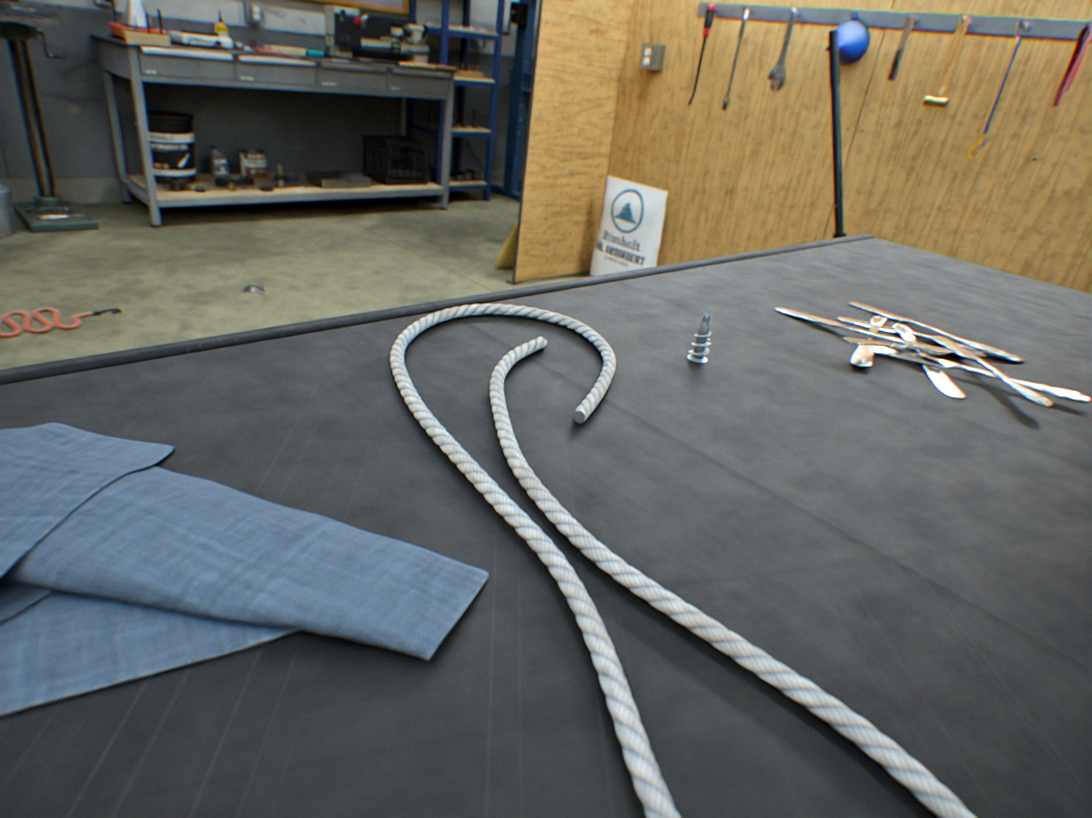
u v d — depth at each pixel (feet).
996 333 2.170
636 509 1.097
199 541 0.852
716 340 1.830
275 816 0.613
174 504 0.907
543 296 1.997
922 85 8.217
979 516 1.192
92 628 0.768
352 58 14.160
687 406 1.452
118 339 8.226
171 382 1.297
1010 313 2.401
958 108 7.998
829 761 0.726
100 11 12.339
